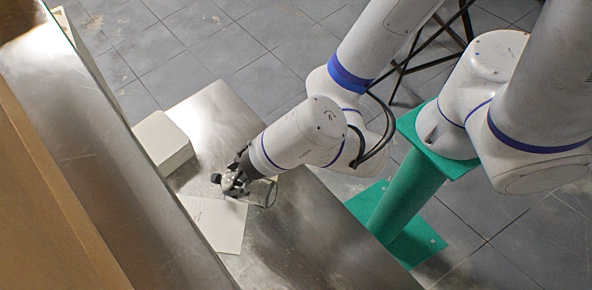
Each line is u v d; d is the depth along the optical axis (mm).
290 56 2411
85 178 205
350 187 1917
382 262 880
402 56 2270
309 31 2492
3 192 84
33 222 89
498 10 2324
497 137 704
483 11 2340
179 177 1080
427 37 2311
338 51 725
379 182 1891
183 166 1096
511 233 1689
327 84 764
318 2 2615
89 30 2865
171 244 178
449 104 895
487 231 1708
